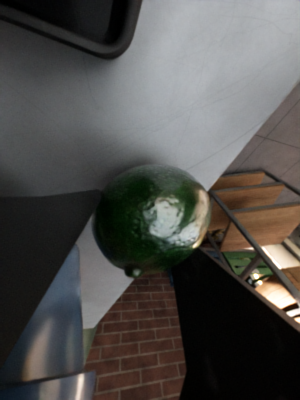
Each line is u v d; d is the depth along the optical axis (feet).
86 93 0.211
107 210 0.183
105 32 0.165
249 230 3.163
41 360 0.214
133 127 0.249
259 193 3.410
